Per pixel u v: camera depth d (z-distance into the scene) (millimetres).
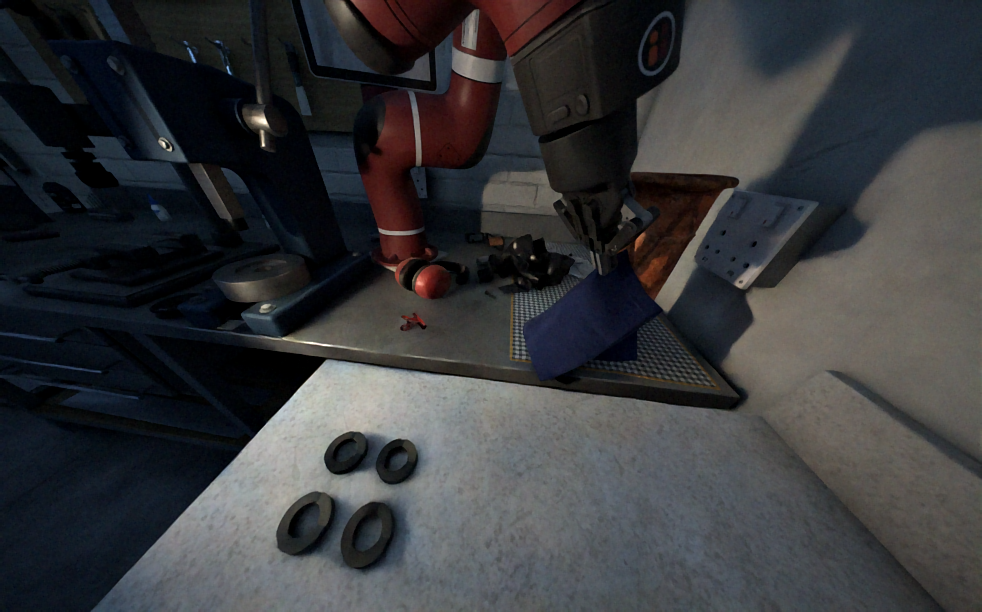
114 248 500
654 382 360
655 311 292
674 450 276
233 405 709
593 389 376
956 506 181
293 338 409
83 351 598
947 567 182
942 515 186
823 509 234
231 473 238
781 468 264
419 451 263
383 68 181
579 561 196
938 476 190
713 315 425
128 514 856
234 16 688
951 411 197
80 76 256
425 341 416
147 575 180
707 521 222
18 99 385
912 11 240
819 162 300
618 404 325
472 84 437
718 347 409
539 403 321
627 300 299
